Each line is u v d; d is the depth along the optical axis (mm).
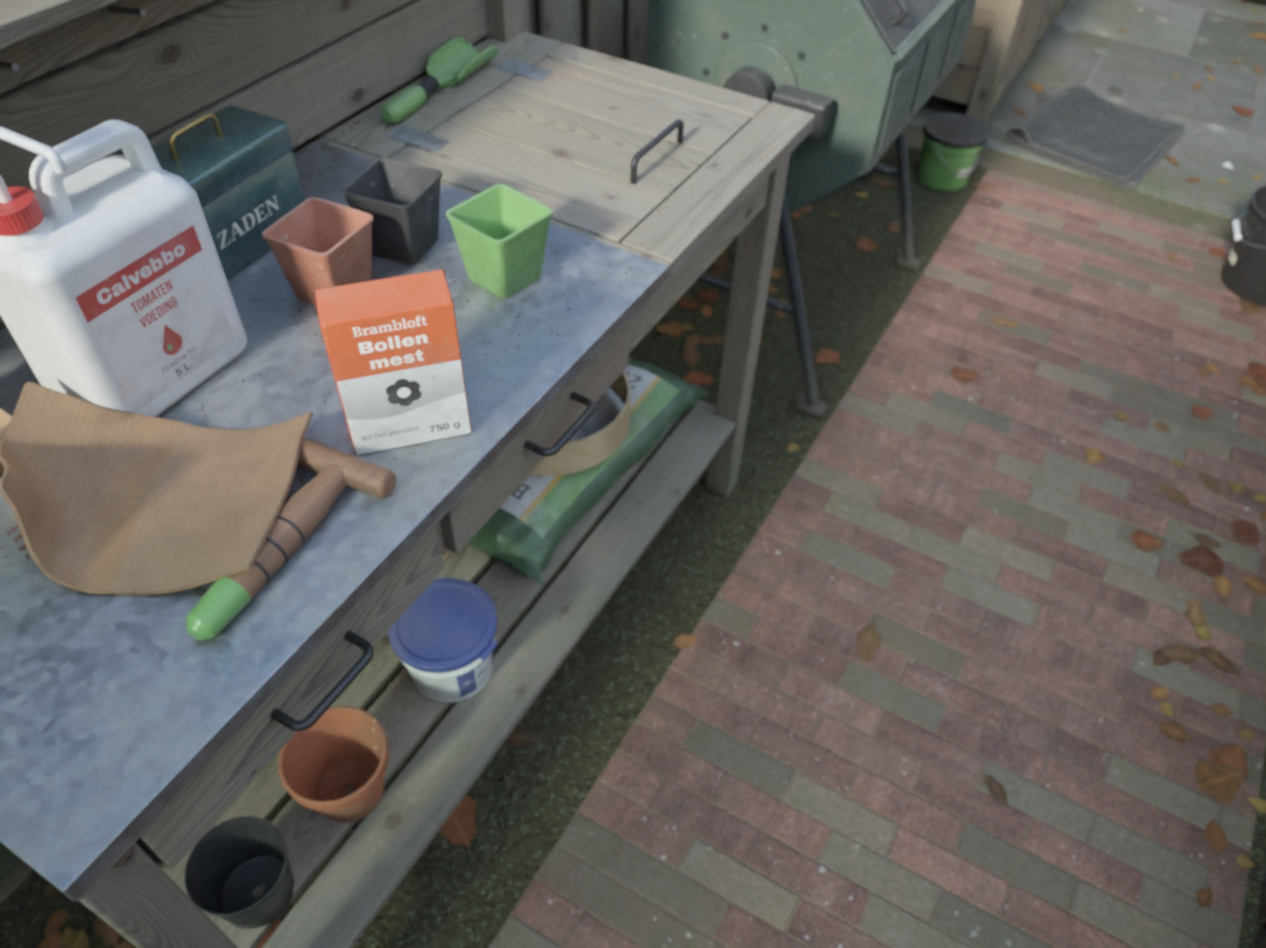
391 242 1167
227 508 902
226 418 997
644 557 2022
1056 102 3419
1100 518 2134
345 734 1394
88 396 923
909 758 1727
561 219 1273
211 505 908
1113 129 3366
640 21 2239
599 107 1491
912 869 1591
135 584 845
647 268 1201
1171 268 2815
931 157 3014
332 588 855
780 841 1618
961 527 2104
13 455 890
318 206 1122
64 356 887
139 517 895
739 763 1710
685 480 1849
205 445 963
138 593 840
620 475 1811
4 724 755
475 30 1616
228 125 1138
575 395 1163
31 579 851
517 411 1018
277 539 854
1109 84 3655
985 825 1645
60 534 863
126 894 785
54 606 832
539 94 1515
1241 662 1886
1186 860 1611
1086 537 2095
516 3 1623
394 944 1486
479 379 1050
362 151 1382
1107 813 1666
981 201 3034
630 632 1894
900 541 2071
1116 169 3150
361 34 1393
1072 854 1614
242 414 1002
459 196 1302
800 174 1988
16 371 1037
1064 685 1838
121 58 1084
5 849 1513
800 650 1875
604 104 1498
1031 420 2346
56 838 695
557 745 1725
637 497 1815
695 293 2655
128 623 823
